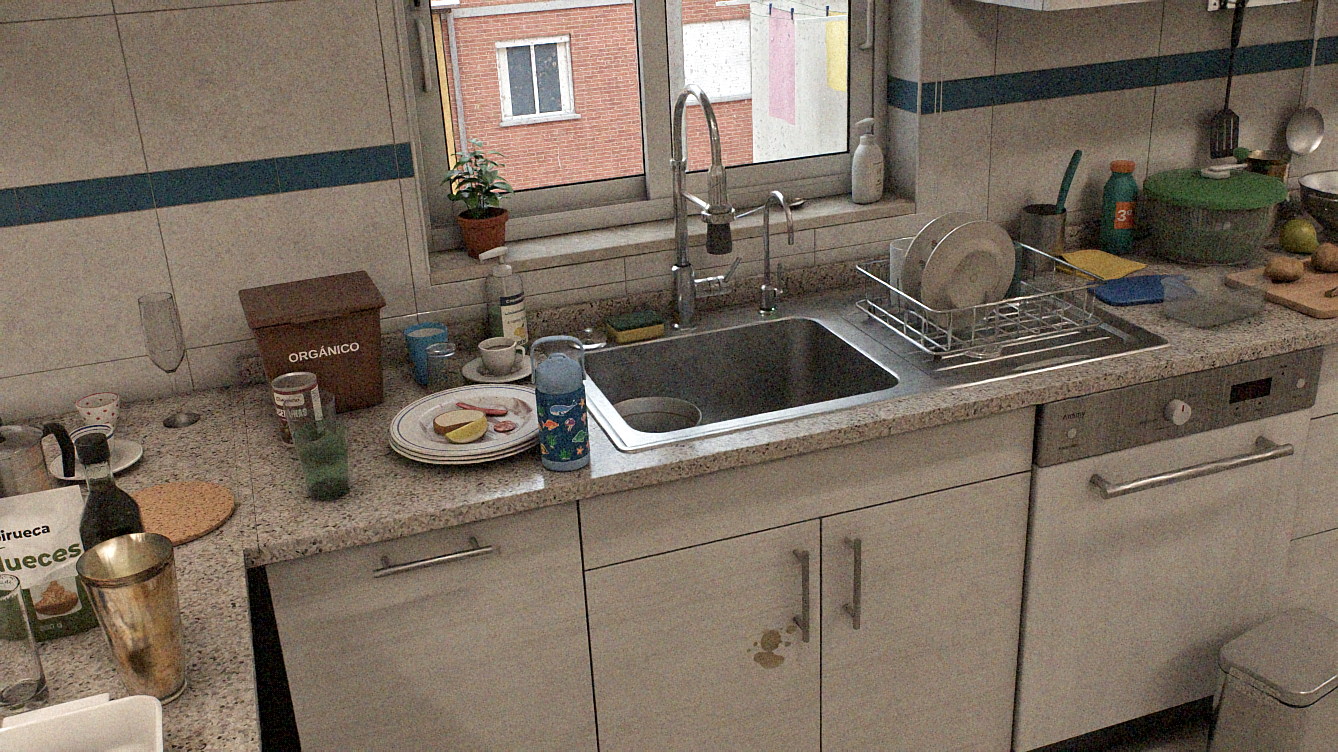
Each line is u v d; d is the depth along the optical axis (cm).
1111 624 230.8
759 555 199.4
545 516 183.6
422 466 185.7
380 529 170.9
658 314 241.0
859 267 252.7
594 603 191.9
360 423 201.3
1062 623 226.3
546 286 233.0
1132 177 259.7
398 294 223.9
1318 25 268.8
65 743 124.9
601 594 191.8
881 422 193.4
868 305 243.2
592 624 193.2
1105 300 236.5
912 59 245.6
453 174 226.5
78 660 143.3
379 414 204.3
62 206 200.1
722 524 194.9
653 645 198.5
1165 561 229.8
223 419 205.4
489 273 228.5
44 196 198.7
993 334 225.7
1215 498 228.4
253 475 185.6
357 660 181.4
